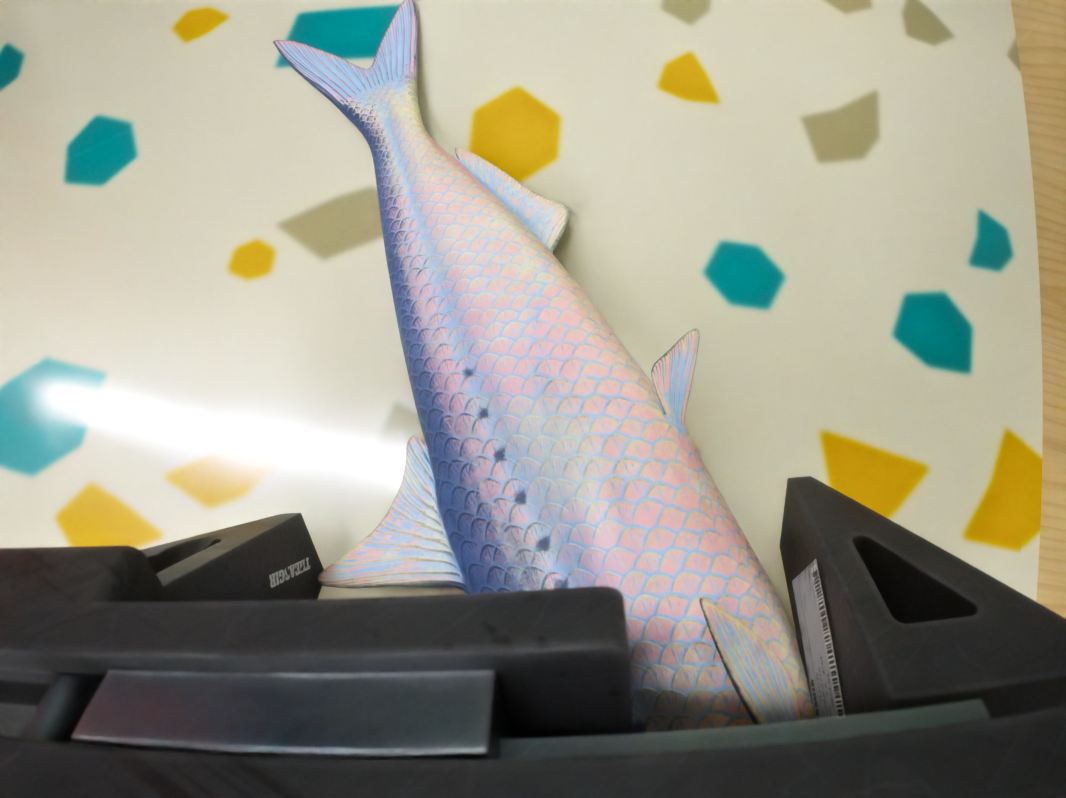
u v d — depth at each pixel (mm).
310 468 142
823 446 147
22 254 150
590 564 110
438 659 58
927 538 144
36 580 71
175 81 162
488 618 60
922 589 90
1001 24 179
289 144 159
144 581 75
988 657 75
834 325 154
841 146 165
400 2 170
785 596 140
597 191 159
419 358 131
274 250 152
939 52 175
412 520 125
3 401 142
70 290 148
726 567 109
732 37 172
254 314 149
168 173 156
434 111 162
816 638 100
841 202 162
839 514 102
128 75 162
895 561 93
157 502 139
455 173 144
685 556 108
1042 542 146
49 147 157
